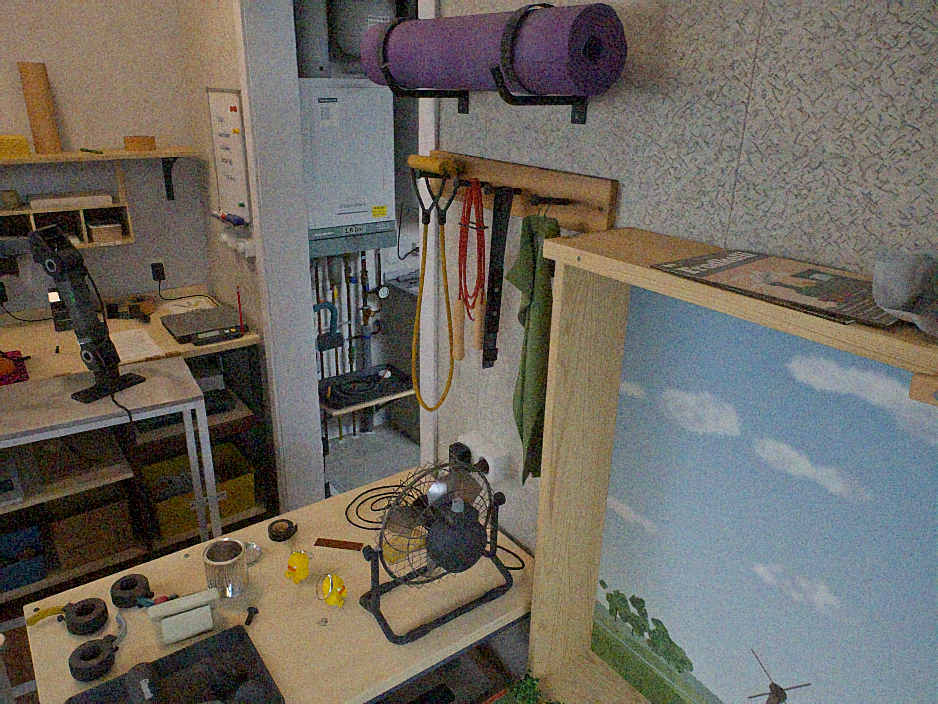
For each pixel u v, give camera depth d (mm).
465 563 1156
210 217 2804
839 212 786
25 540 2470
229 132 2375
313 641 1168
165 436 2461
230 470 2968
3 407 1866
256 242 2377
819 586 896
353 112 2861
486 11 1202
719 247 915
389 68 1232
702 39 880
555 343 1000
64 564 2399
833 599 884
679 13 899
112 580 1297
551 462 1072
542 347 1134
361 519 1488
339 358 3508
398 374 3493
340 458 3442
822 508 871
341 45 2862
